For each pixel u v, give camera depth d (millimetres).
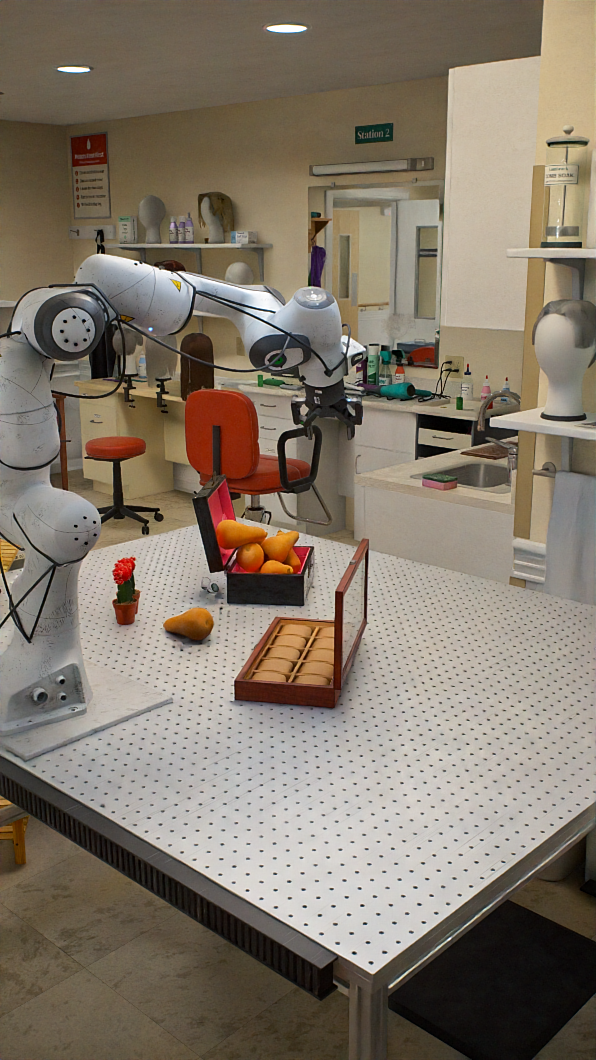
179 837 1437
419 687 1924
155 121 6664
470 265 2954
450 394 5483
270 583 2353
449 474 3469
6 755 1669
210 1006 2310
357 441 5457
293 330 1831
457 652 2089
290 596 2356
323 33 4135
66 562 1714
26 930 2568
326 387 1947
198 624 2121
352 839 1432
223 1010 2298
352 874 1352
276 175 6049
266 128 6032
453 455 3691
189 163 6524
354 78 5247
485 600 2399
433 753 1674
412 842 1424
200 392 4988
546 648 2110
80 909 2649
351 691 1907
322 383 1927
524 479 2941
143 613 2313
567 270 2733
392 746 1697
